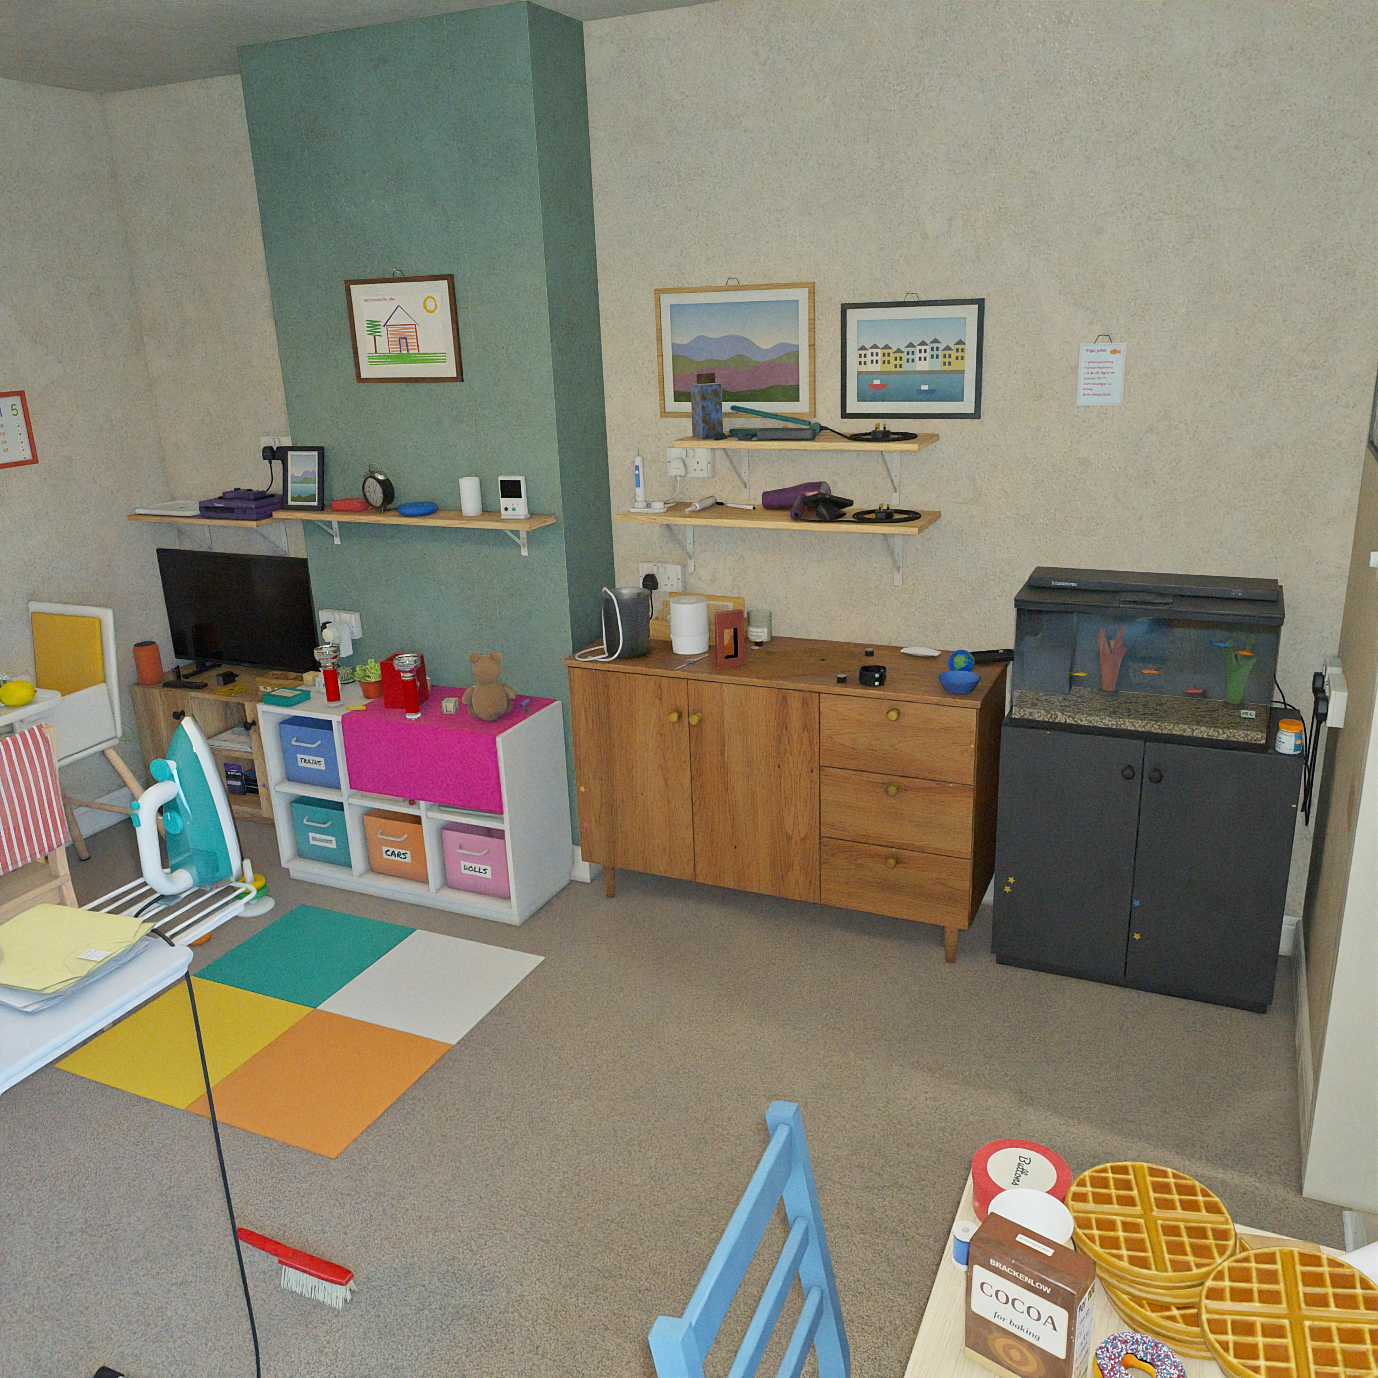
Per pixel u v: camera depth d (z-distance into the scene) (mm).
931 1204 2431
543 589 3597
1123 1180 1349
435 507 3601
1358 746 2396
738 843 3413
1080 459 3130
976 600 3357
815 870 3333
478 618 3731
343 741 3666
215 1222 2458
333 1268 2249
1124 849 3004
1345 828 2470
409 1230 2416
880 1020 3054
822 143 3166
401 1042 3031
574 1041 3016
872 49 3047
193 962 3457
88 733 3594
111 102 4108
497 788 3428
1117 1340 1196
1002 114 2966
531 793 3559
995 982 3202
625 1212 2442
